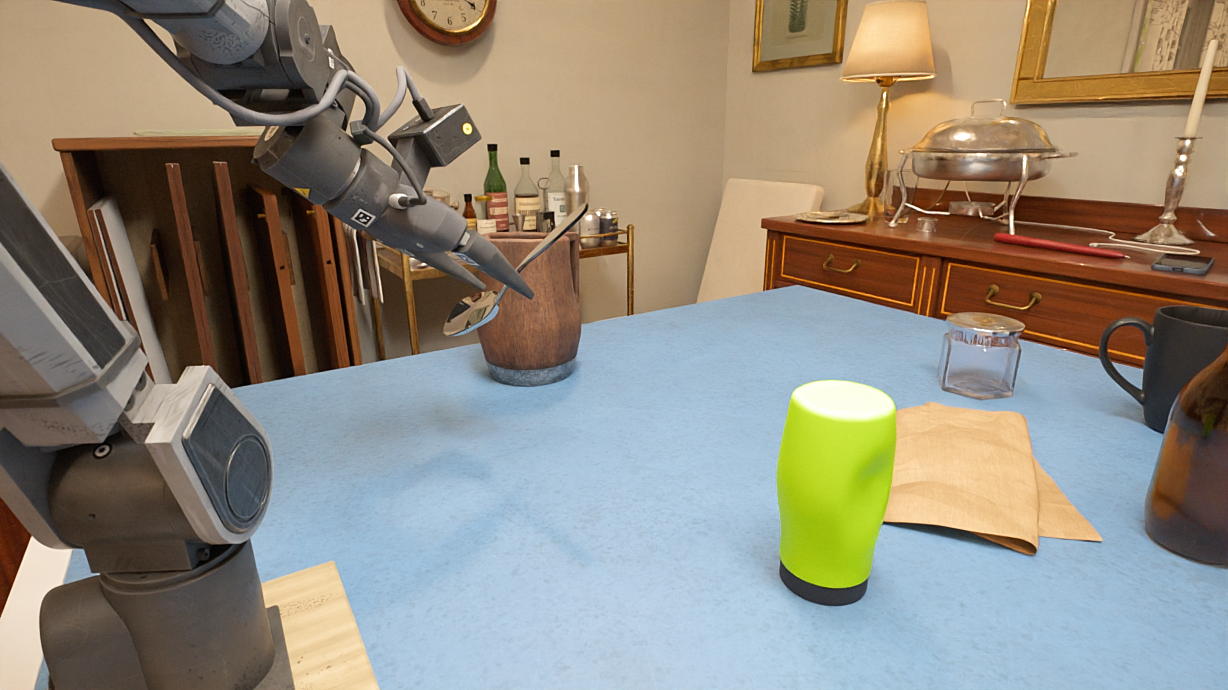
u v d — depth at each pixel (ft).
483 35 6.775
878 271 5.336
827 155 7.478
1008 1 5.626
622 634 1.319
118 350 0.842
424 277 5.552
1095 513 1.704
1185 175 4.529
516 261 2.430
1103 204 5.198
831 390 1.367
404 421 2.301
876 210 6.261
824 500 1.289
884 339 3.111
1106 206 5.184
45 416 0.808
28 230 0.709
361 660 1.204
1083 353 4.166
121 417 0.870
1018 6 5.569
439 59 6.606
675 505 1.767
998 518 1.596
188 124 5.647
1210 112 4.666
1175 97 4.720
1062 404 2.366
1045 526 1.641
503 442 2.137
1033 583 1.448
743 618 1.357
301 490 1.866
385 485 1.886
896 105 6.661
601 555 1.564
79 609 0.987
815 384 1.392
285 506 1.787
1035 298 4.348
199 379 0.934
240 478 1.018
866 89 6.912
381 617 1.374
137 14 1.104
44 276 0.729
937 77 6.258
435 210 1.645
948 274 4.838
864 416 1.245
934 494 1.701
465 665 1.247
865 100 6.946
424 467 1.985
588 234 6.387
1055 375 2.639
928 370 2.711
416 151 1.739
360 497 1.826
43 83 5.089
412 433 2.209
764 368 2.759
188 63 1.305
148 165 5.459
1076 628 1.318
